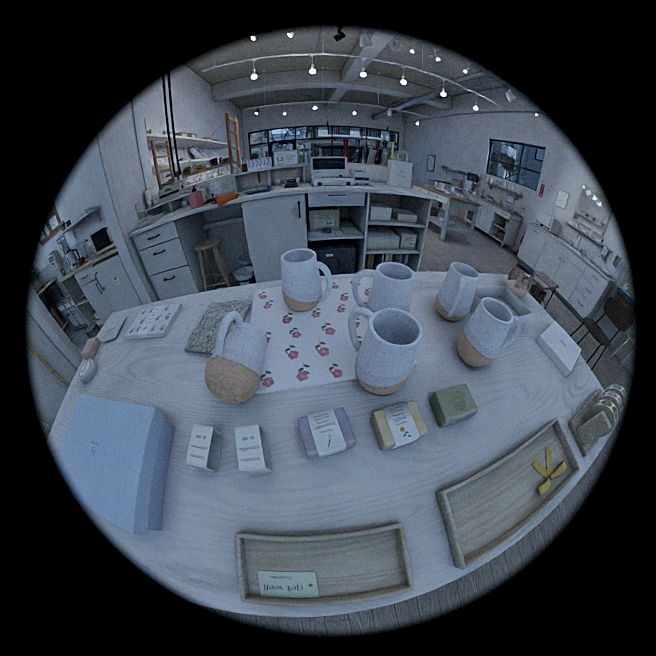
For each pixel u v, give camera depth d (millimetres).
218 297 514
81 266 1054
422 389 326
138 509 121
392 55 1551
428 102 3063
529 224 2320
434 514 184
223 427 278
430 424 281
